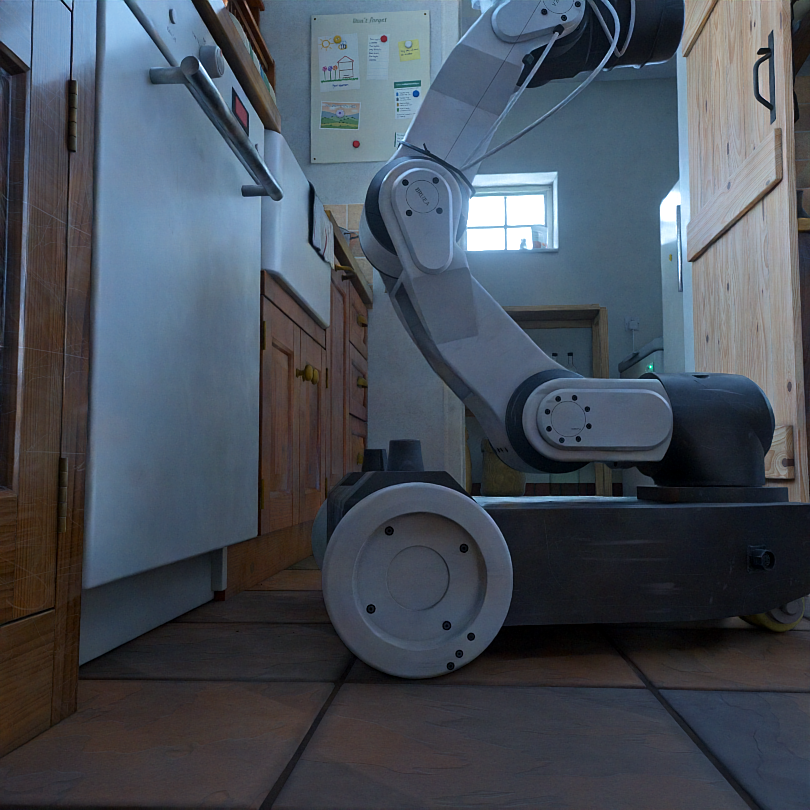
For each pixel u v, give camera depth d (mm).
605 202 4850
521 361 1099
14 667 617
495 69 1104
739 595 953
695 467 1104
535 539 902
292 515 1585
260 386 1360
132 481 827
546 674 836
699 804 512
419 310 1070
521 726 666
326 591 805
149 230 879
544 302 4829
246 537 1251
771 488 1083
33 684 643
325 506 1335
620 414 1059
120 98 811
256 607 1261
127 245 821
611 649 954
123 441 806
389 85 2922
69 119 708
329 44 2952
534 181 5042
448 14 2928
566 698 748
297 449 1636
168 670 861
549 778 554
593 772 565
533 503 1058
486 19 1101
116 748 619
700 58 2669
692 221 2692
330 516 1175
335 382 2138
